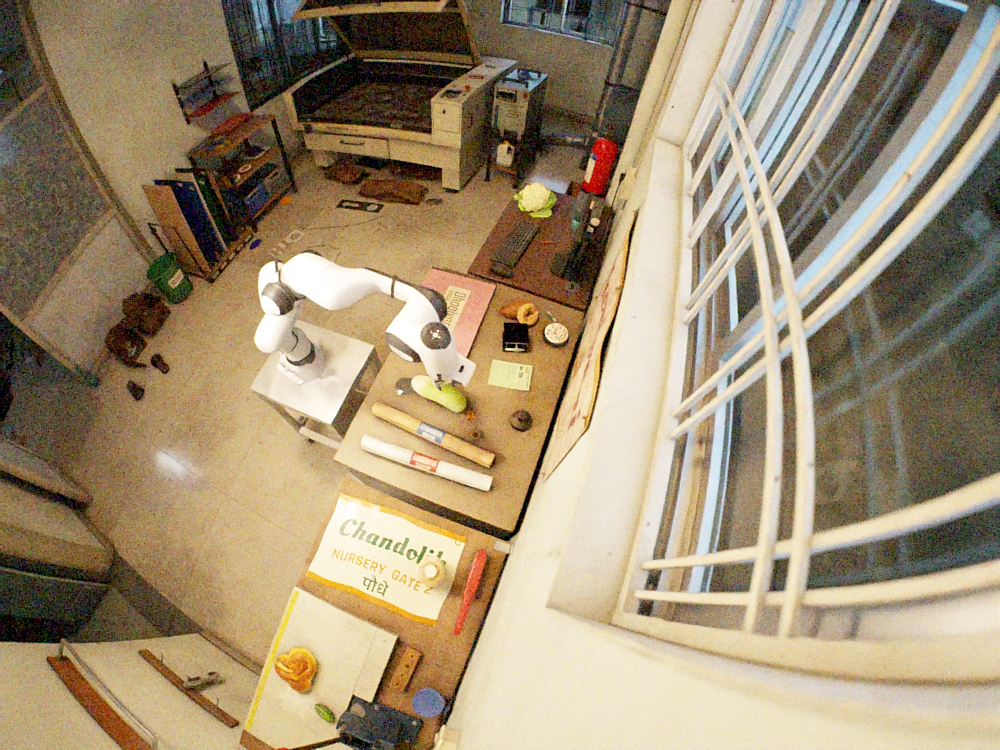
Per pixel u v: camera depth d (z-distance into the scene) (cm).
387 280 89.2
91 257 169.0
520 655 47.6
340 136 271.6
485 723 47.4
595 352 84.5
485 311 148.6
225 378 218.0
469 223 293.7
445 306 91.6
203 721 81.4
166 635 145.9
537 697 32.3
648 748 13.2
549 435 142.3
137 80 120.2
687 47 78.2
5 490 90.9
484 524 125.8
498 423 130.7
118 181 154.7
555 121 396.7
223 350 226.4
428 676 101.3
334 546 115.4
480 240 285.8
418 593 112.4
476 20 313.6
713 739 9.9
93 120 106.9
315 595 107.4
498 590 110.7
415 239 281.0
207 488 187.6
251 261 261.7
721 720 10.2
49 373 198.6
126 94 119.3
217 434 202.0
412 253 274.2
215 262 250.0
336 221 285.5
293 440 206.7
